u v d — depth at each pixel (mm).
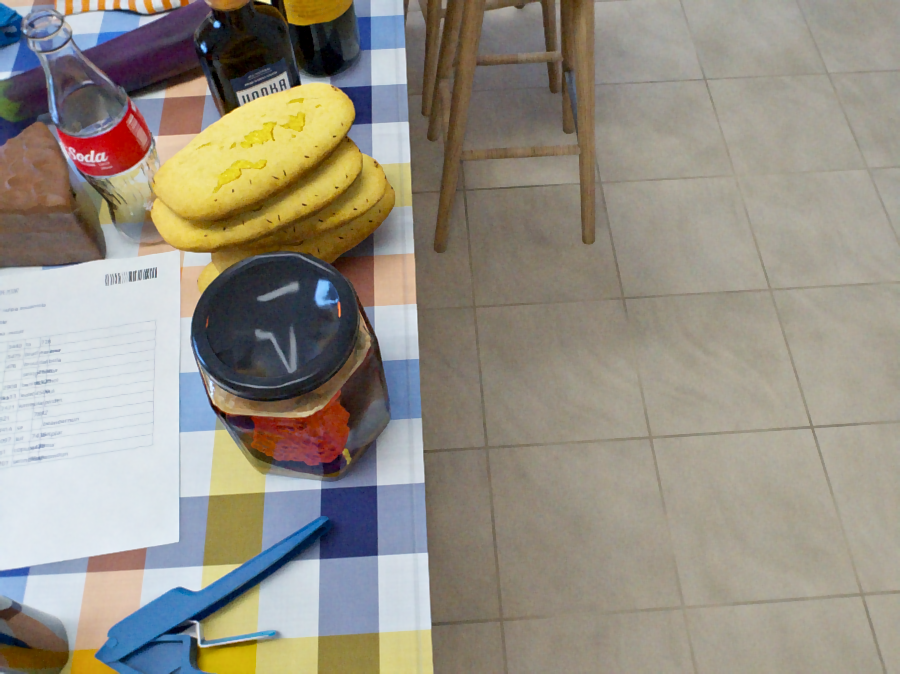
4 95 580
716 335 1556
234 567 446
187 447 482
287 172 441
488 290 1617
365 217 525
